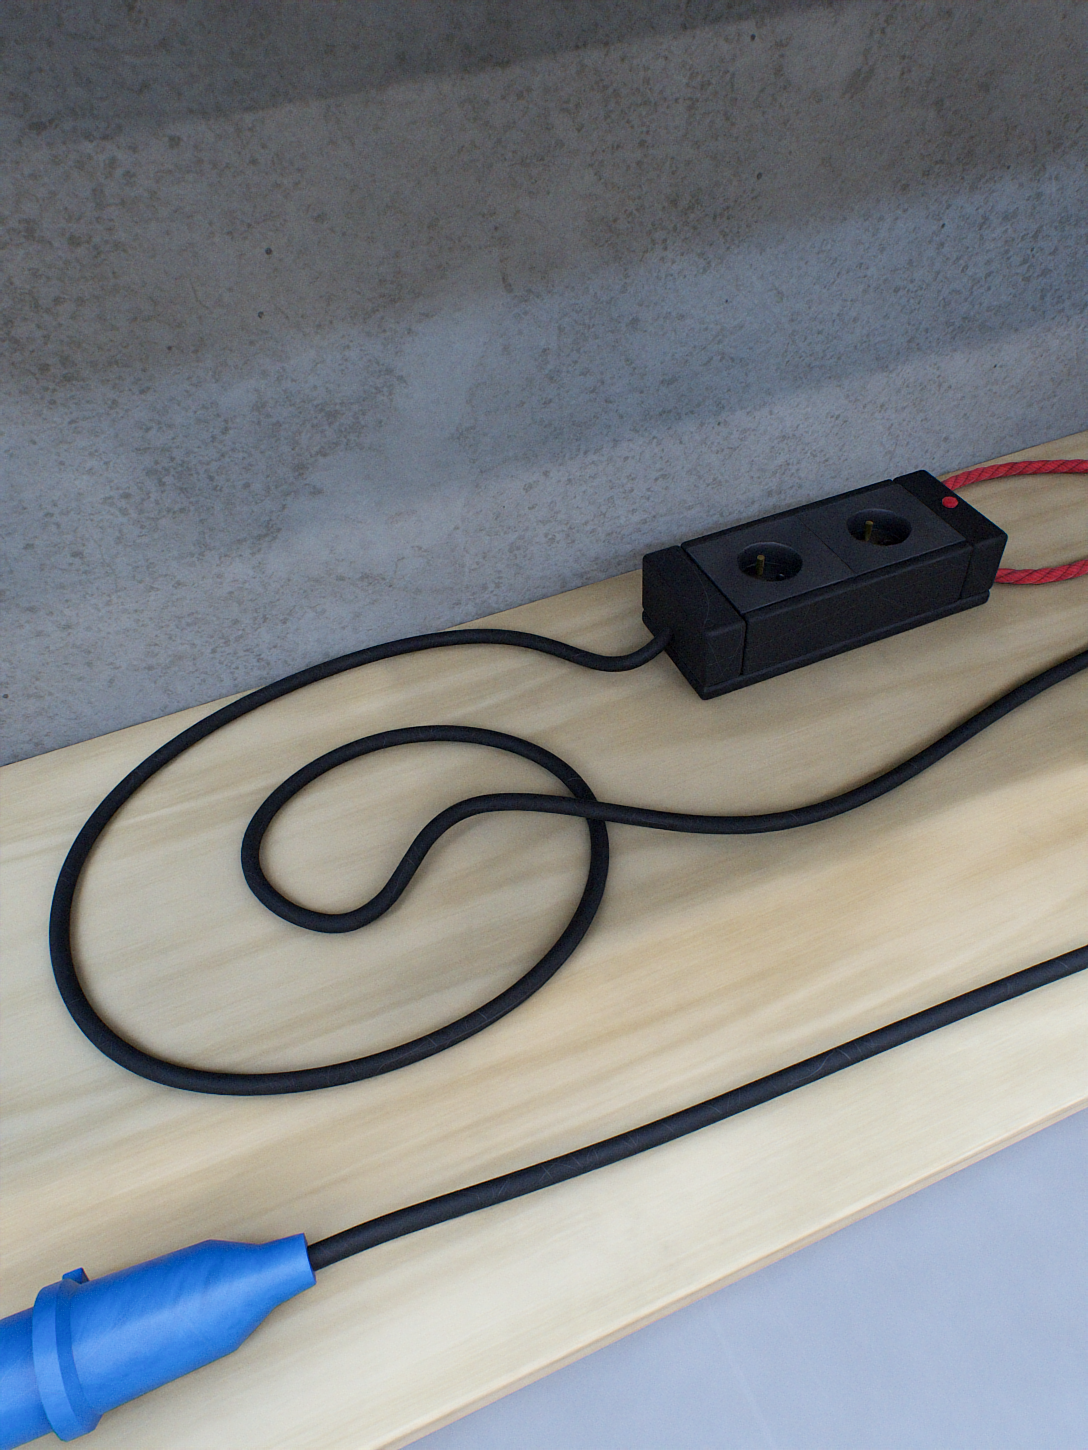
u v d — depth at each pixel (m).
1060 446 0.822
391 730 0.632
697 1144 0.456
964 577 0.665
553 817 0.589
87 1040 0.508
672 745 0.622
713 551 0.658
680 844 0.570
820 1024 0.492
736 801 0.589
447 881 0.562
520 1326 0.410
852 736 0.619
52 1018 0.518
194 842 0.592
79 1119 0.480
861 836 0.567
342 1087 0.484
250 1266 0.398
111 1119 0.480
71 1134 0.476
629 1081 0.478
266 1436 0.389
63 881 0.566
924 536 0.656
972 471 0.787
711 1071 0.479
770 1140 0.455
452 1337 0.409
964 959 0.511
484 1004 0.509
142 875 0.577
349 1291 0.423
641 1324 0.420
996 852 0.554
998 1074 0.470
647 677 0.665
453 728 0.629
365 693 0.670
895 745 0.612
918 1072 0.473
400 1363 0.403
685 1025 0.495
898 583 0.641
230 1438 0.390
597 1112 0.468
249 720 0.659
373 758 0.629
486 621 0.713
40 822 0.609
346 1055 0.495
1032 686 0.625
